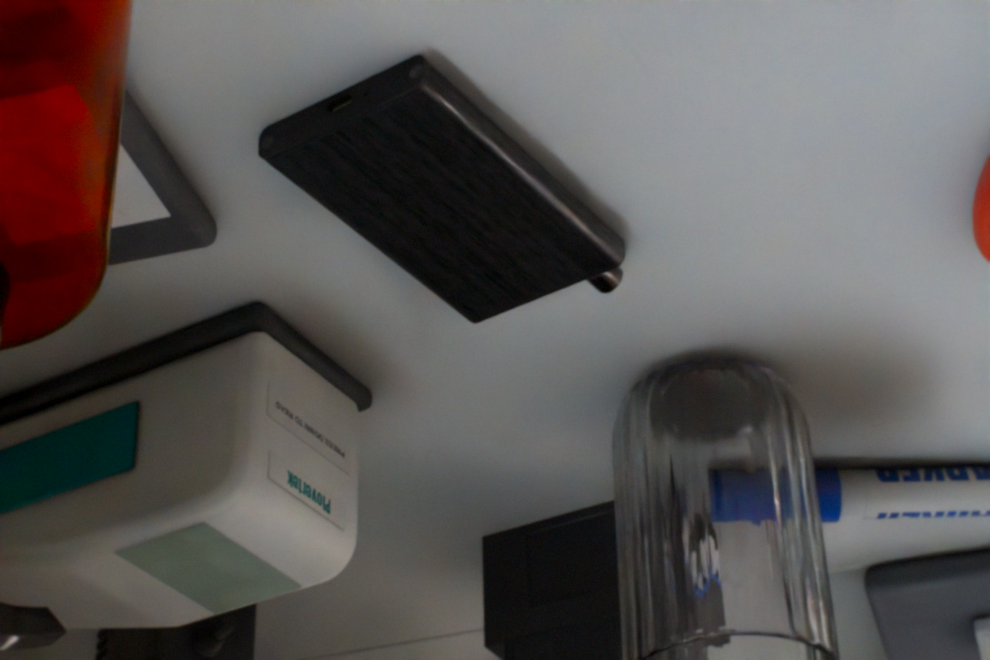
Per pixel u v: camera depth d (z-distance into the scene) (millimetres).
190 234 597
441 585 805
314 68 554
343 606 818
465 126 558
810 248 625
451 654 857
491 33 544
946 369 682
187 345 650
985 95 568
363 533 769
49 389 674
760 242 622
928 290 645
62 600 672
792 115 573
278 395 638
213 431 625
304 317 651
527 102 567
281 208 604
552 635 736
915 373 684
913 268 635
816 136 581
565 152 585
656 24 542
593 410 700
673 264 631
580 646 728
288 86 560
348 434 668
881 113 573
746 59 554
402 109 551
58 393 672
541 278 616
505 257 607
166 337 656
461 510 756
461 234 597
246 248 620
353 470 664
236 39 544
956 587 783
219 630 747
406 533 769
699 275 636
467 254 606
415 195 582
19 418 679
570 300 646
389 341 663
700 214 610
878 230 618
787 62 555
